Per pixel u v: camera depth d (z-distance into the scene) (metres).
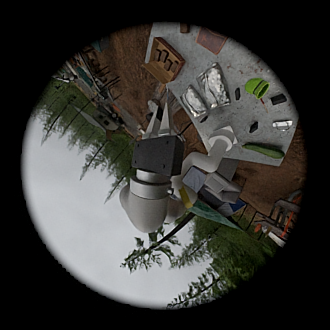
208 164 0.285
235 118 0.218
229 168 0.912
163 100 0.709
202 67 0.137
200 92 0.235
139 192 0.084
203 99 0.256
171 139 0.083
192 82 0.213
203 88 0.192
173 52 0.117
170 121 0.106
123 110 2.979
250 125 0.184
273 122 0.103
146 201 0.083
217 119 0.292
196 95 0.247
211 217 2.062
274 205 0.656
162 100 0.718
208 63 0.115
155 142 0.098
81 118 11.260
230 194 1.216
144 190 0.083
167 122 0.100
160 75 0.218
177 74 0.210
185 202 0.259
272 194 0.663
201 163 0.311
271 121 0.107
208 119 0.333
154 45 0.108
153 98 0.765
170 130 0.092
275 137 0.121
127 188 0.129
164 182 0.106
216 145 0.303
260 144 0.192
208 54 0.089
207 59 0.105
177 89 0.288
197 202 2.358
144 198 0.083
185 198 0.265
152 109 0.878
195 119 0.399
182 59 0.136
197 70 0.157
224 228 4.081
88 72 0.475
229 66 0.088
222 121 0.280
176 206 0.167
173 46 0.105
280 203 0.338
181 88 0.271
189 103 0.292
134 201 0.087
